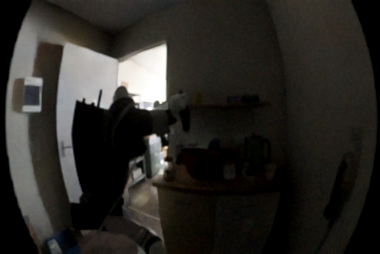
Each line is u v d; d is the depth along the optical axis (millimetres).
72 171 803
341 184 138
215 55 1169
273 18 922
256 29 1033
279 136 1005
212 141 914
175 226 734
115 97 453
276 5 762
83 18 895
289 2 529
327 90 358
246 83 1094
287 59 845
